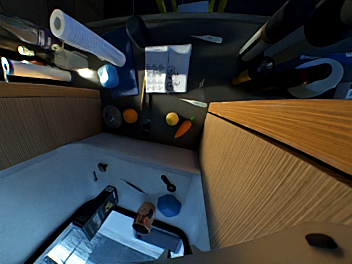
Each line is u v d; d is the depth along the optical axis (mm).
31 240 294
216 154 217
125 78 439
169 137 499
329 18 131
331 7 128
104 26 374
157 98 441
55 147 348
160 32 345
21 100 237
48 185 341
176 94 416
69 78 489
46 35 312
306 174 53
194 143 478
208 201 206
